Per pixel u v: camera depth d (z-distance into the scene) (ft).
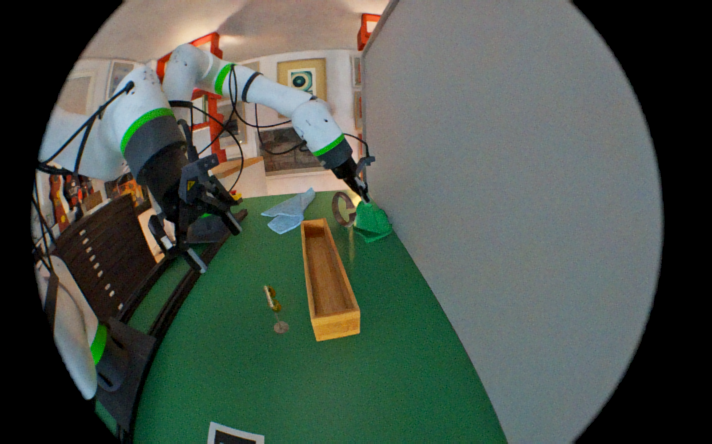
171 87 0.875
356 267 1.675
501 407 0.426
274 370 0.824
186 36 3.045
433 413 0.564
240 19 3.547
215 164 0.617
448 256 1.138
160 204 0.590
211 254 1.767
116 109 0.310
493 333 0.667
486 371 0.639
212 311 1.152
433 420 0.528
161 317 0.879
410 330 1.066
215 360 0.803
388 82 1.818
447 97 0.910
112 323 0.587
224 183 3.415
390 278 1.527
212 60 1.119
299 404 0.657
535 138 0.428
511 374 0.469
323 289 1.402
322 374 0.827
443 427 0.477
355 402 0.678
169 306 0.993
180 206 0.638
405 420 0.560
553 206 0.401
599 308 0.164
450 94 0.873
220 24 3.369
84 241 1.258
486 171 0.742
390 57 1.590
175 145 0.597
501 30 0.332
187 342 0.857
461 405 0.561
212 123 5.338
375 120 2.600
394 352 0.937
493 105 0.591
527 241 0.532
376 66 2.119
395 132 1.885
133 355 0.491
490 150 0.688
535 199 0.482
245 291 1.383
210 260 1.712
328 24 5.226
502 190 0.656
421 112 1.268
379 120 2.401
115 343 0.422
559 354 0.268
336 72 8.582
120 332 0.572
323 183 11.292
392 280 1.504
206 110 5.124
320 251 1.864
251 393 0.670
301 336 1.053
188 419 0.385
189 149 0.524
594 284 0.209
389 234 2.180
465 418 0.484
